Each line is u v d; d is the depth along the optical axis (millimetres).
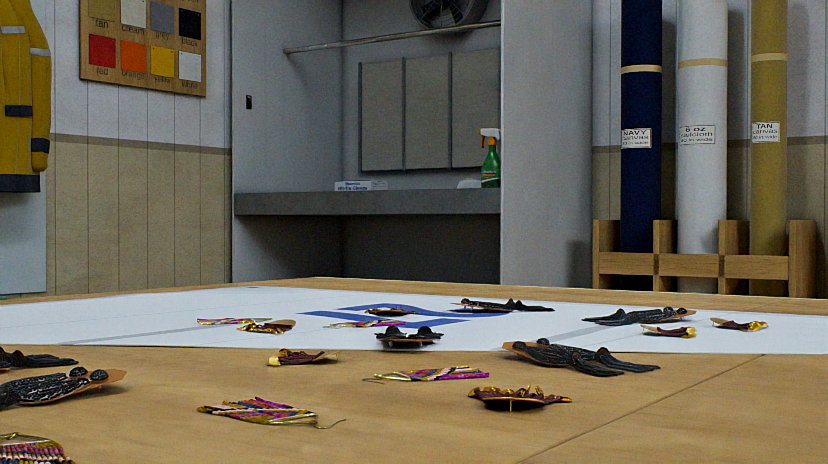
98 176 3476
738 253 3406
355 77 4544
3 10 3031
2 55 3021
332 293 1605
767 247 3281
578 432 553
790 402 645
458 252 4229
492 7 4118
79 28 3394
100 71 3458
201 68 3862
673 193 3691
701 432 553
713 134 3377
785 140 3291
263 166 4144
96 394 672
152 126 3679
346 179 4581
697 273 3326
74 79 3388
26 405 631
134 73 3585
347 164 4577
